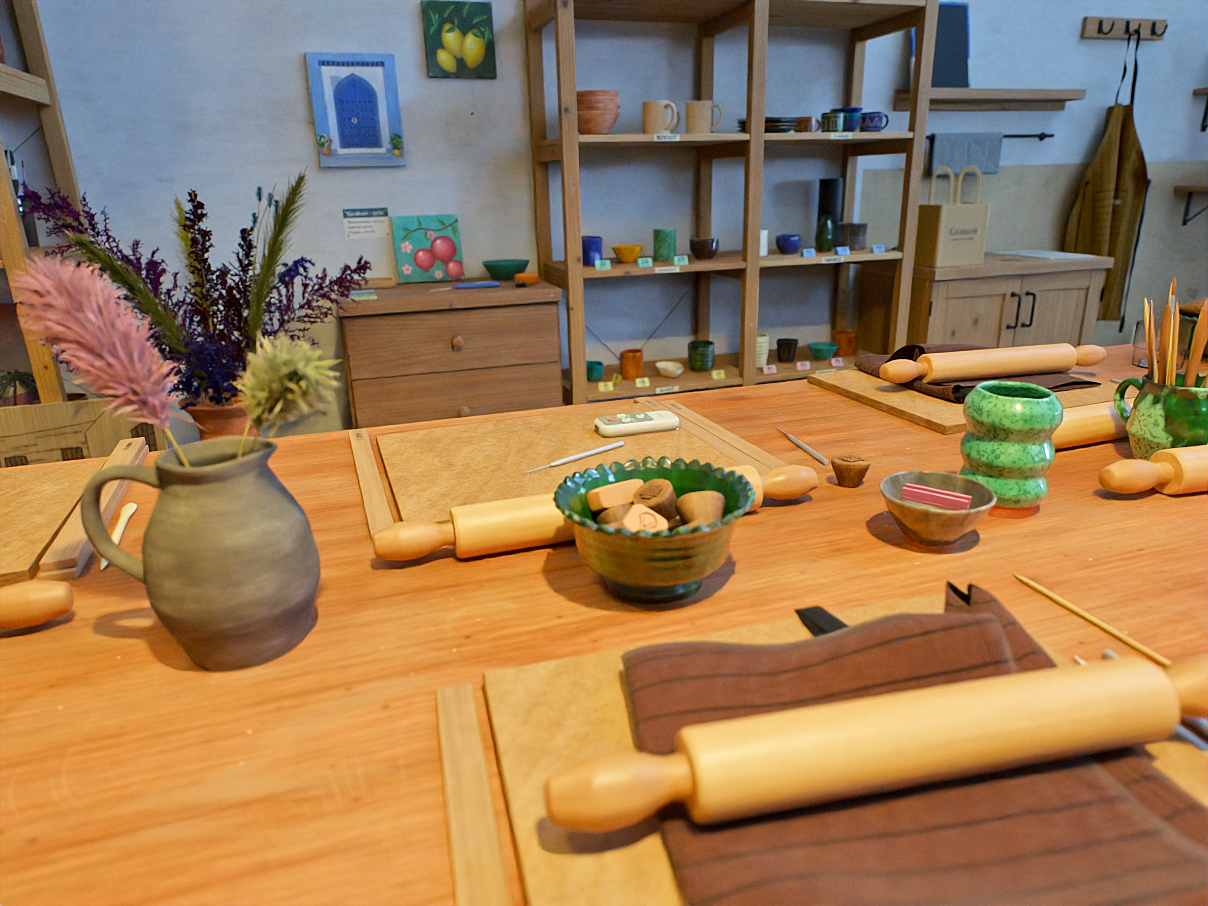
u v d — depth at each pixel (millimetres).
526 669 564
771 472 855
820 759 405
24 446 1795
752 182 2316
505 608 673
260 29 2154
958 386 1178
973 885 367
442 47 2287
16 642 641
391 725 531
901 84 2784
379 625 652
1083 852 386
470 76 2331
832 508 857
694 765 398
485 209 2477
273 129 2235
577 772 398
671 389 2440
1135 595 667
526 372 2281
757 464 971
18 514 863
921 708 426
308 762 498
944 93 2739
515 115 2422
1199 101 3209
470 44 2307
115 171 2150
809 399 1277
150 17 2072
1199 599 658
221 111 2183
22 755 511
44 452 1809
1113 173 3079
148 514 890
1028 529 795
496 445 1049
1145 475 840
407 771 488
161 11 2076
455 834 432
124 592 717
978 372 1256
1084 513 828
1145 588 678
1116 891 347
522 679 552
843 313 2946
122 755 509
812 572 720
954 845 396
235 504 562
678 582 642
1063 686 440
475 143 2410
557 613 663
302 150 2273
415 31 2270
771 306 2889
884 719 420
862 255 2506
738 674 513
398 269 2403
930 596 646
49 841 443
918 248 2681
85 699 567
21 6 1955
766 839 401
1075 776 438
